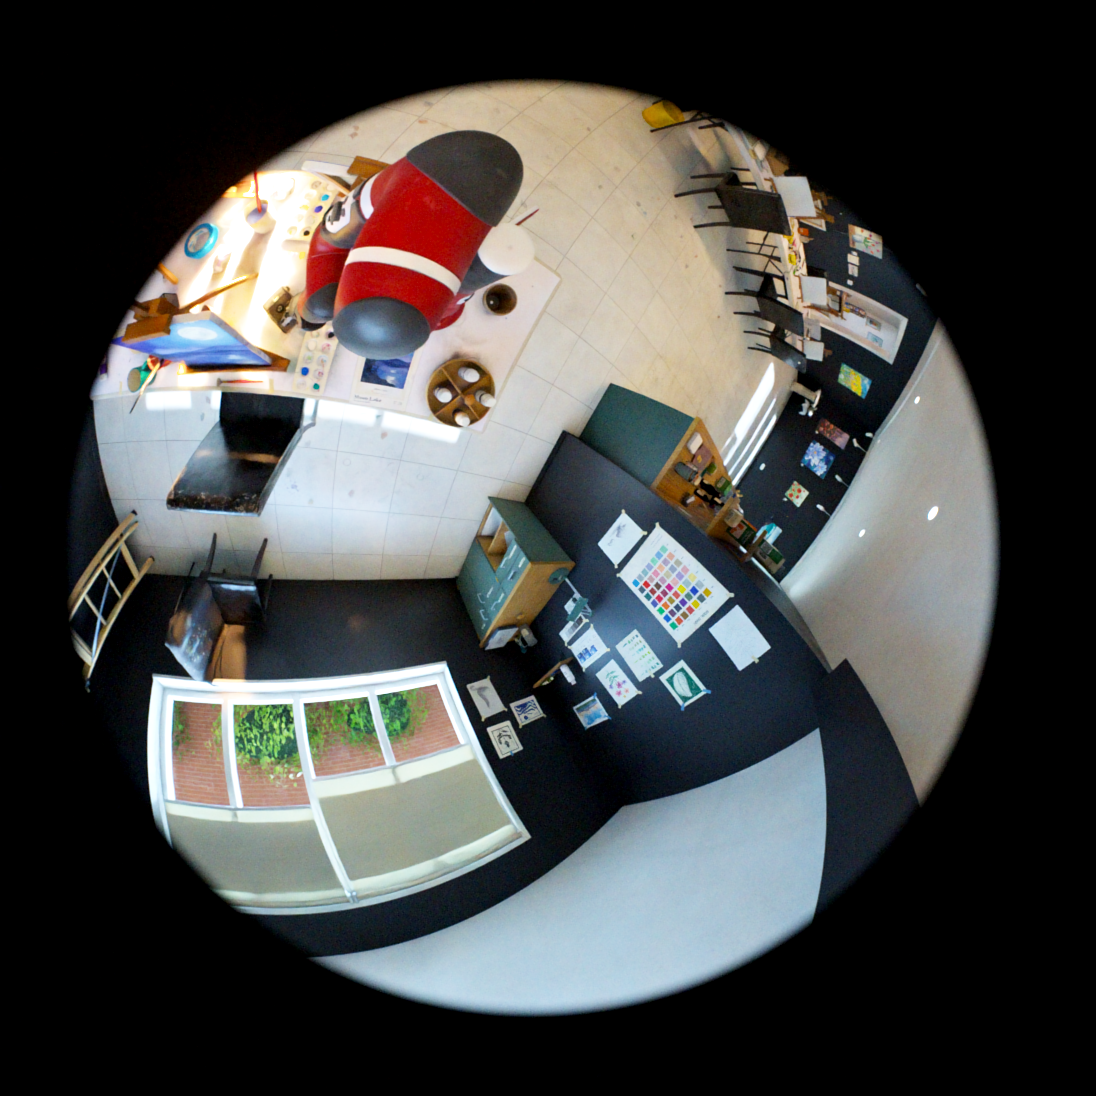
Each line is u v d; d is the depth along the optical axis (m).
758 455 5.131
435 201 0.061
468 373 0.684
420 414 0.806
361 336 0.129
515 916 0.397
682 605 1.278
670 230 0.874
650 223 0.823
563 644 1.969
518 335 0.755
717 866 0.300
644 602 1.467
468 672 1.879
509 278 0.577
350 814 0.728
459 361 0.720
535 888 0.631
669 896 0.274
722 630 1.086
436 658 1.840
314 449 1.161
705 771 0.970
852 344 1.294
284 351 0.398
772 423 4.456
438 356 0.691
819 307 0.910
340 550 1.715
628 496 1.580
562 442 2.050
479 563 2.177
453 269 0.116
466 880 0.620
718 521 1.332
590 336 1.507
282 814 0.468
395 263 0.089
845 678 0.458
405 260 0.090
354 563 1.866
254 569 1.055
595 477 1.788
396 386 0.692
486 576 2.079
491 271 0.215
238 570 1.208
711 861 0.345
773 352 1.891
